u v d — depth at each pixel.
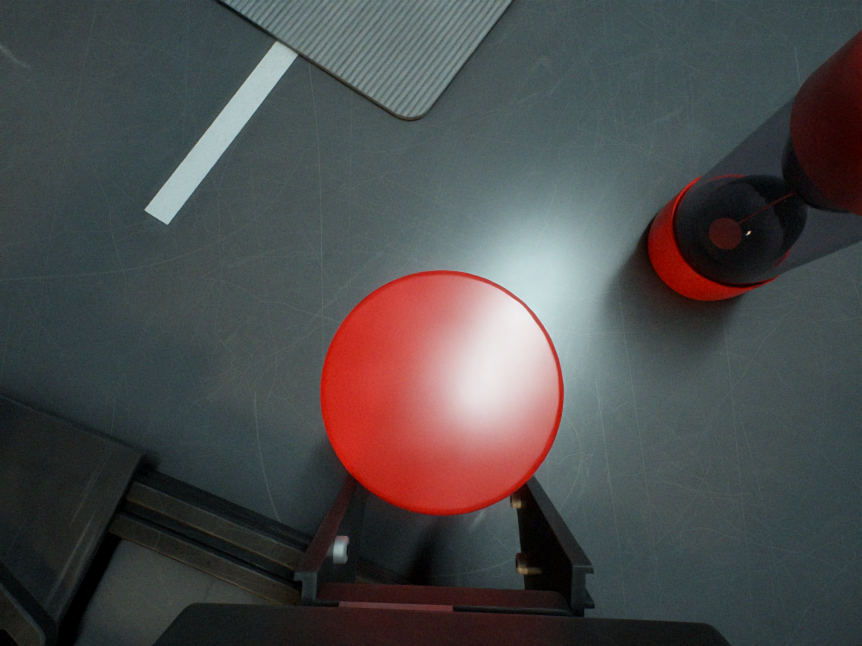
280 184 0.342
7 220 0.334
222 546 0.275
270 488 0.305
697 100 0.357
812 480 0.310
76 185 0.340
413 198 0.341
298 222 0.337
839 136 0.182
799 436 0.314
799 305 0.330
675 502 0.306
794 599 0.297
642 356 0.323
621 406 0.316
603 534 0.302
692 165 0.348
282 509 0.303
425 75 0.353
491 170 0.345
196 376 0.317
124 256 0.331
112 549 0.298
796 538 0.303
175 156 0.344
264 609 0.091
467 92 0.356
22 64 0.356
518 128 0.351
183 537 0.272
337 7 0.363
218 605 0.092
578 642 0.085
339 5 0.363
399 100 0.350
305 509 0.303
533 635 0.087
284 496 0.304
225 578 0.267
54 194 0.338
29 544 0.264
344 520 0.131
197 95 0.353
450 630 0.087
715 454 0.312
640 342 0.324
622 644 0.085
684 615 0.295
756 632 0.293
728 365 0.322
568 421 0.314
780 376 0.321
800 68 0.362
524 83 0.358
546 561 0.131
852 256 0.337
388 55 0.356
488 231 0.337
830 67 0.189
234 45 0.361
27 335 0.320
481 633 0.086
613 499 0.306
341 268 0.331
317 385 0.317
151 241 0.333
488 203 0.341
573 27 0.367
